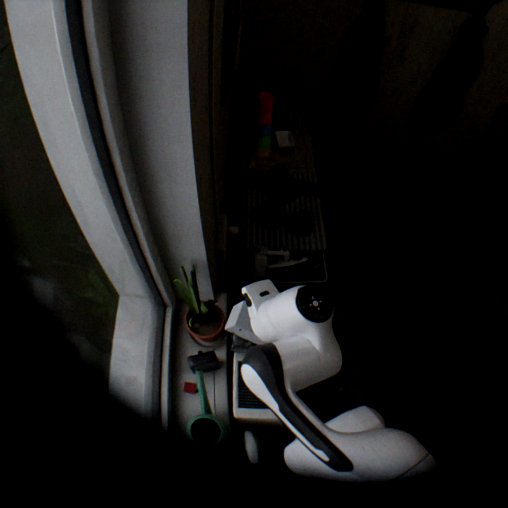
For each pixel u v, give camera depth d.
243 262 2.150
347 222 2.607
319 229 1.520
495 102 2.734
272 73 2.241
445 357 1.855
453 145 2.931
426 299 2.193
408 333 1.962
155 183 0.669
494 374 1.775
